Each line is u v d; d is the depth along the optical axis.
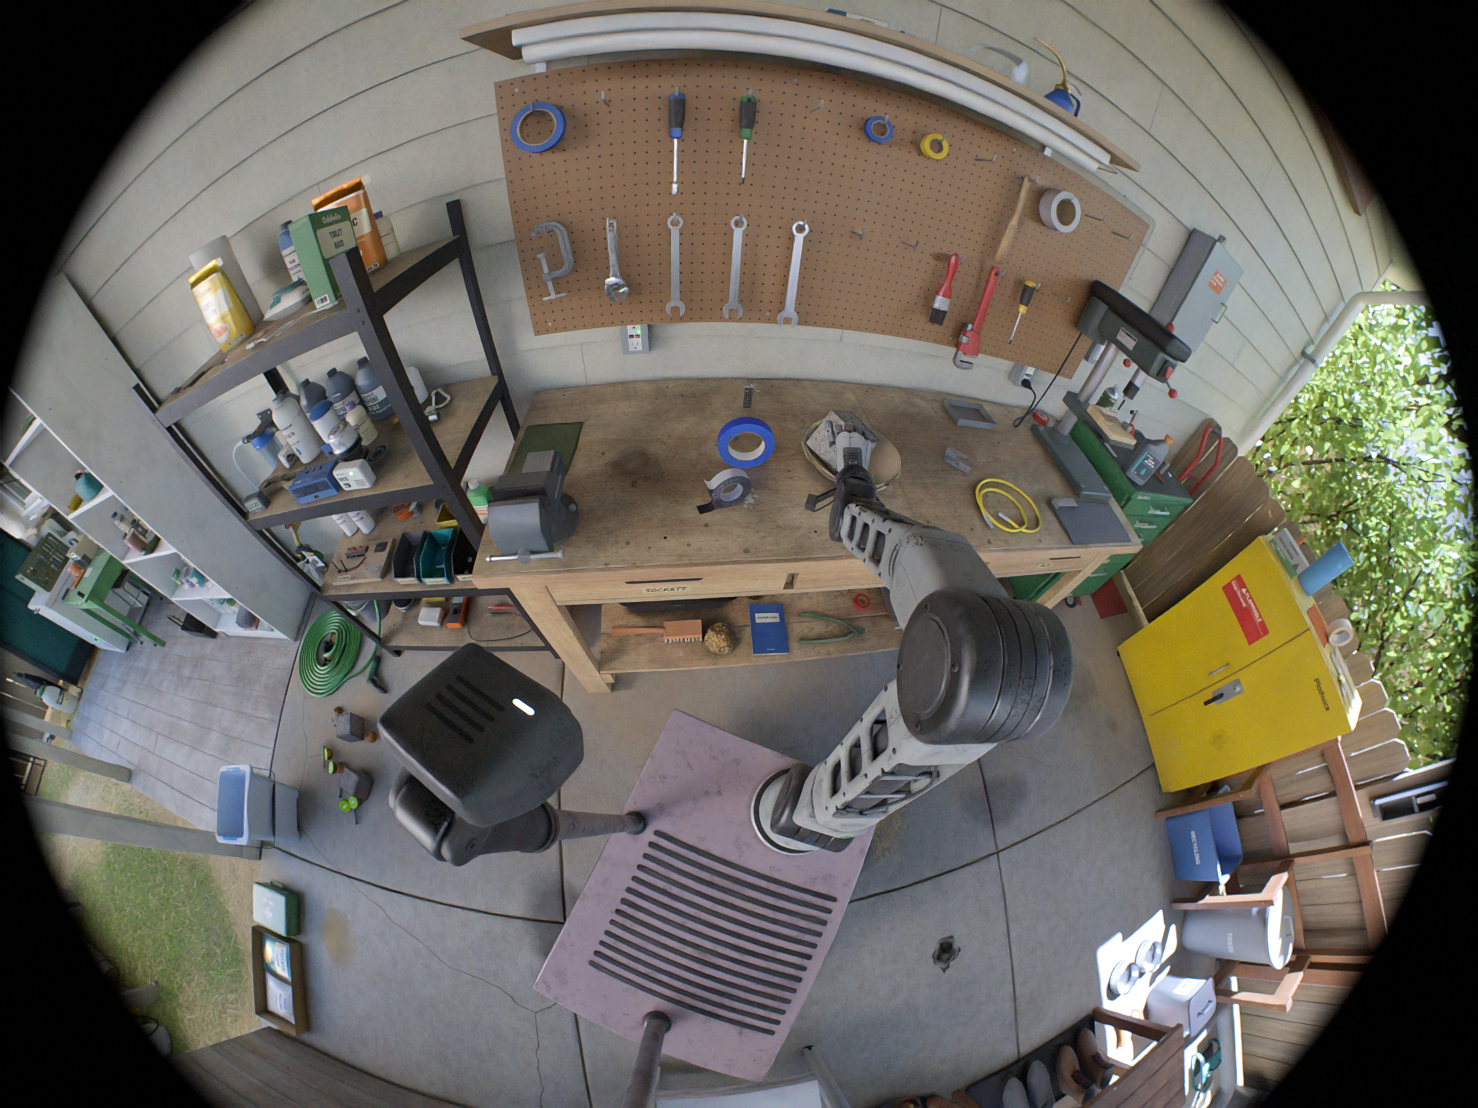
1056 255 0.726
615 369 1.094
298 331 0.378
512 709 0.180
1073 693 1.568
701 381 1.115
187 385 0.344
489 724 0.169
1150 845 1.080
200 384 0.335
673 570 0.766
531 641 1.467
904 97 0.456
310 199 0.405
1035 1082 0.511
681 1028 0.491
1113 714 1.495
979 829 1.246
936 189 0.640
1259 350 0.787
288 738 1.139
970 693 0.217
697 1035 0.483
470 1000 0.757
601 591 0.899
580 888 1.092
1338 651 0.481
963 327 0.972
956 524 0.876
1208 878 0.752
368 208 0.412
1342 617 0.509
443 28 0.232
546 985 0.512
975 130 0.491
